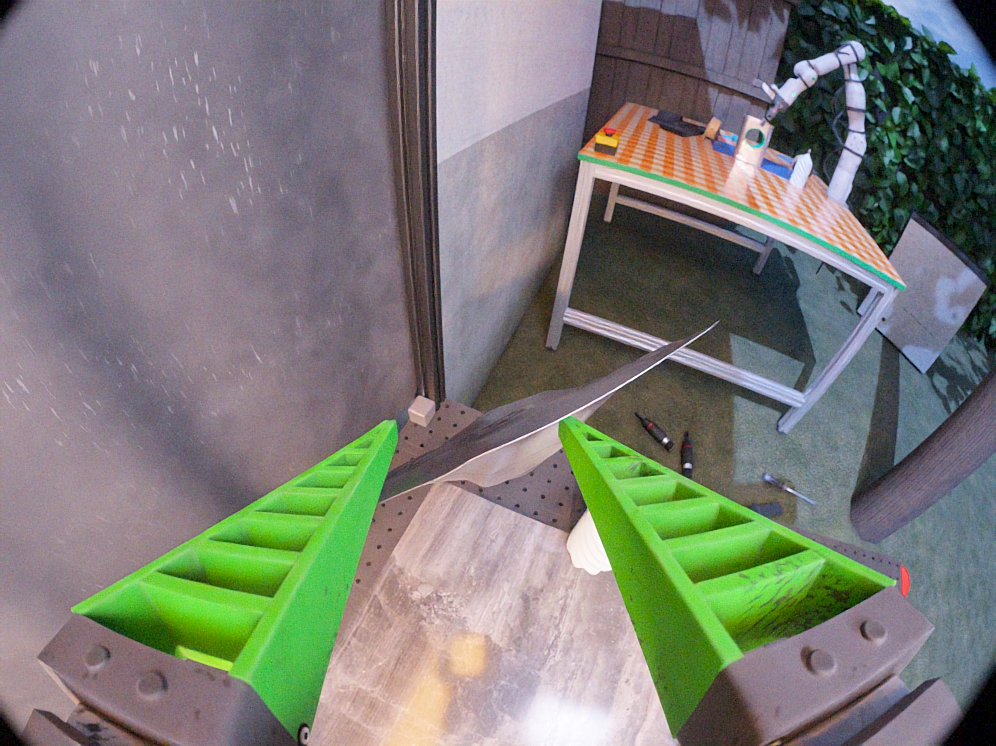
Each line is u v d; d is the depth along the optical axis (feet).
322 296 1.051
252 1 0.447
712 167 3.839
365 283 1.263
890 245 8.272
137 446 0.600
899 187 6.910
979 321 6.861
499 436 0.407
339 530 0.238
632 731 0.951
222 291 0.731
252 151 0.643
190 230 0.605
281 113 0.664
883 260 2.893
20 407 0.343
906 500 2.826
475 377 4.634
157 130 0.449
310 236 0.917
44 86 0.225
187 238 0.607
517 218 4.086
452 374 3.800
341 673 1.081
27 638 0.296
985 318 6.637
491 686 1.091
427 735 0.956
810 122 7.568
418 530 1.486
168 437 0.694
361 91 0.863
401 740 0.935
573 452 0.382
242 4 0.434
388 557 1.411
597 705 1.033
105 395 0.513
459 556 1.423
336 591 0.217
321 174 0.875
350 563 0.251
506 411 0.542
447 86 1.917
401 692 1.058
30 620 0.316
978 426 1.884
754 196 3.344
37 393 0.371
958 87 3.486
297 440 1.157
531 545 1.462
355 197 1.046
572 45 3.730
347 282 1.163
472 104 2.261
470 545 1.455
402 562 1.393
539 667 1.140
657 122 5.284
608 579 1.364
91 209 0.409
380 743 0.919
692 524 0.236
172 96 0.437
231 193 0.646
